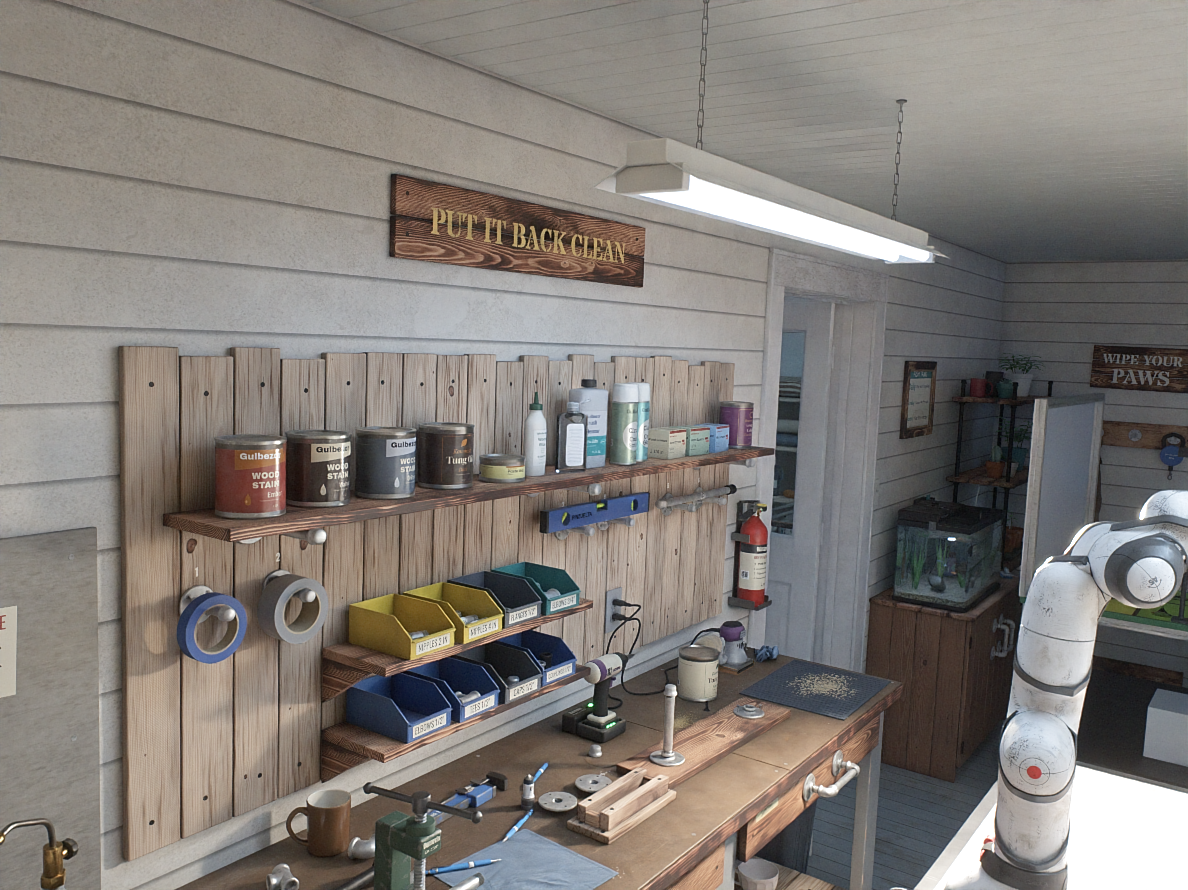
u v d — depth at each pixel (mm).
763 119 2476
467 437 1949
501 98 2167
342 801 1852
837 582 4298
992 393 5310
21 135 1377
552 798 2022
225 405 1655
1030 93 2139
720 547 3161
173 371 1573
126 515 1531
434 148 2018
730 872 2120
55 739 1479
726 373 3090
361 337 1906
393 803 2011
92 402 1491
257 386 1702
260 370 1704
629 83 2183
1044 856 1589
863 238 1994
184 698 1641
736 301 3142
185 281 1597
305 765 1863
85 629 1501
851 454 4227
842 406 4226
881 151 2812
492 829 1920
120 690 1569
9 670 1416
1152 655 5549
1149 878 1881
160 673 1601
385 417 1948
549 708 2515
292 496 1687
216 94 1612
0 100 1351
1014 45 1814
